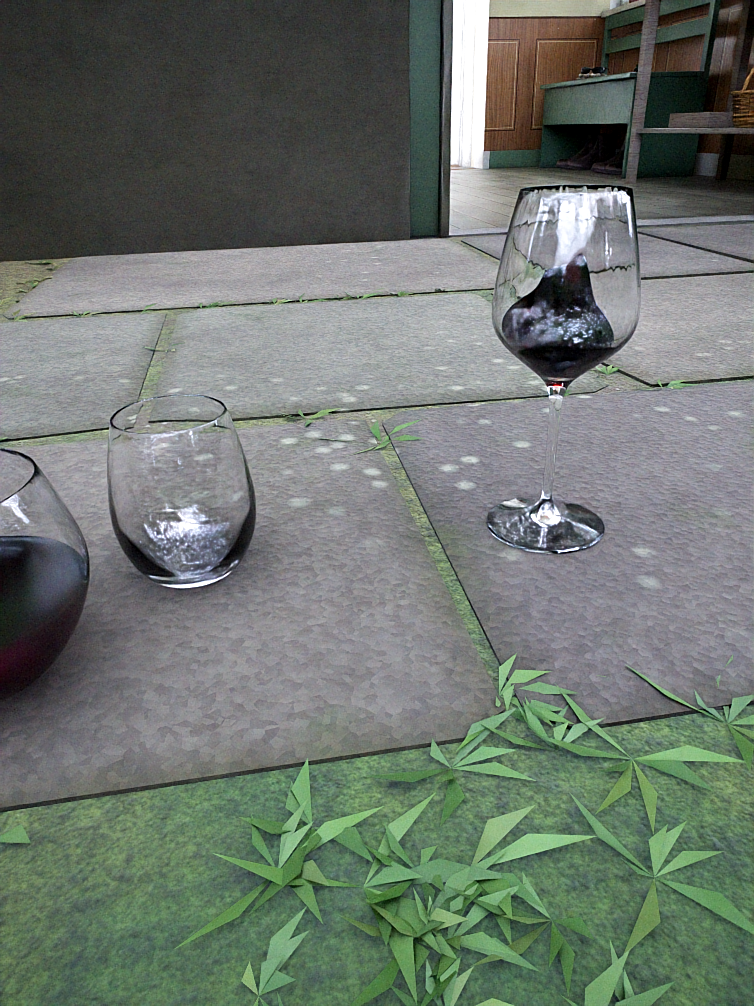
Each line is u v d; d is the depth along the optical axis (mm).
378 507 559
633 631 415
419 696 372
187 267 1550
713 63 3450
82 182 1687
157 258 1667
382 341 985
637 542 502
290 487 593
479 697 373
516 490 577
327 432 698
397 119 1742
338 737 350
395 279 1376
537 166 4658
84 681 389
